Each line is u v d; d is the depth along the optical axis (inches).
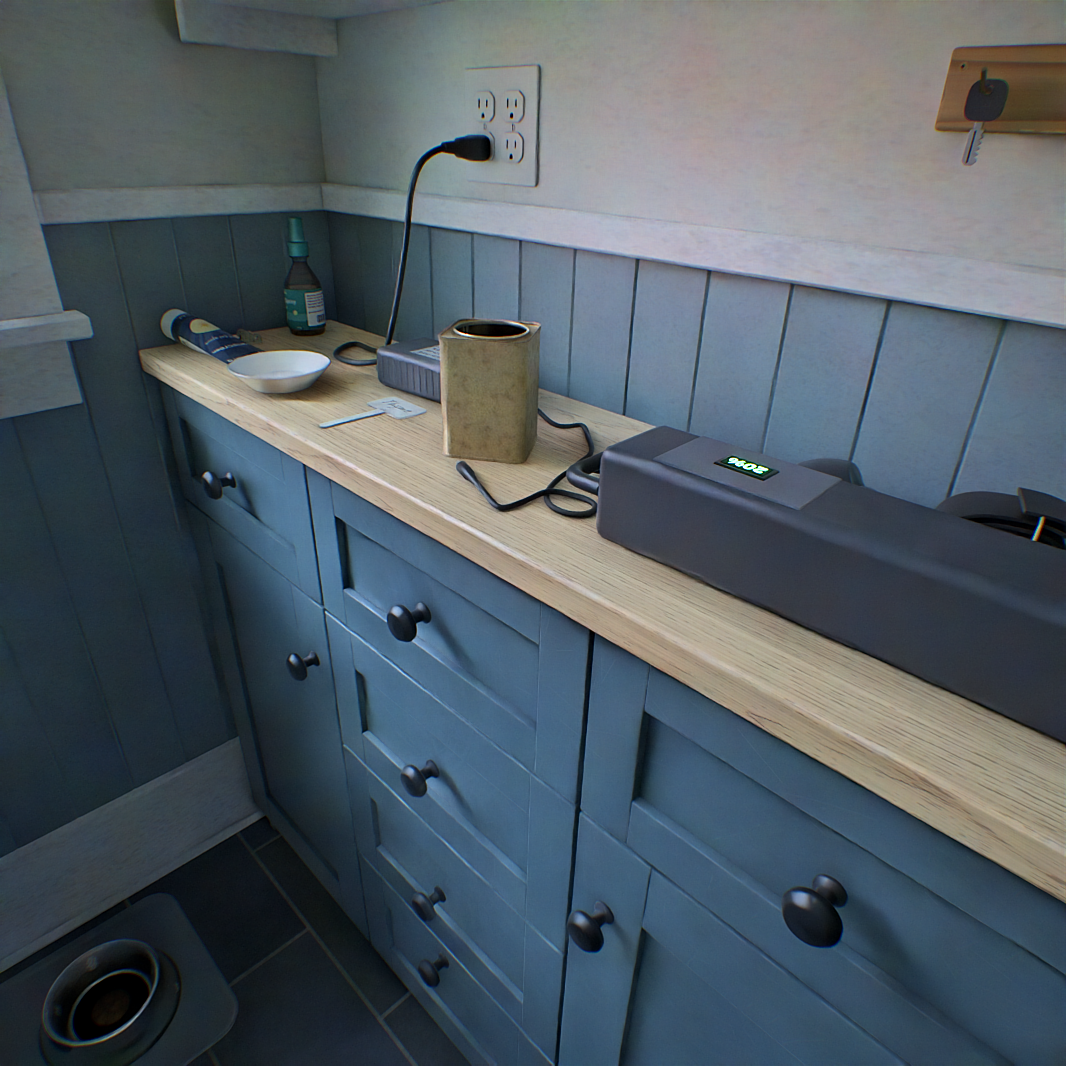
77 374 36.04
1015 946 13.64
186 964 44.25
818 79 21.87
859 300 22.93
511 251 32.88
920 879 14.32
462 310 36.56
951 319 21.26
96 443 37.84
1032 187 19.06
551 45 28.12
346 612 29.60
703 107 24.68
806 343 24.61
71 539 38.56
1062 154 18.39
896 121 20.79
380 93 35.98
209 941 45.71
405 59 33.98
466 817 28.61
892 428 23.50
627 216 27.92
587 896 23.48
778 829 17.02
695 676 16.24
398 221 37.86
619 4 25.59
